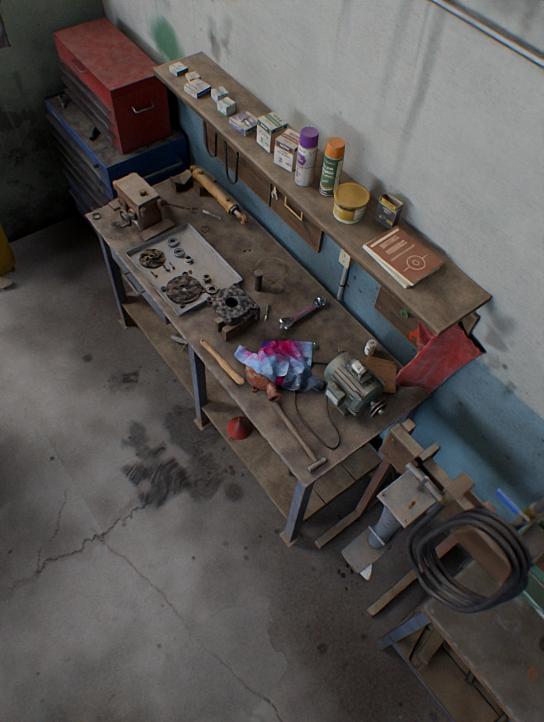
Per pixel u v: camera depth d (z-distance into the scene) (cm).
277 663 251.6
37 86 315.7
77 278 363.6
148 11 270.1
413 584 273.1
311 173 201.0
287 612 263.2
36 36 297.2
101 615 258.2
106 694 241.7
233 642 255.2
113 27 289.7
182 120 297.4
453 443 241.3
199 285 253.4
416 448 203.2
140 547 275.3
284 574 272.3
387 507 191.7
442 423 240.5
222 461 301.7
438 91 160.2
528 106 141.0
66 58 286.2
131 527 280.3
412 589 271.8
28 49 299.3
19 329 339.9
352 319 249.5
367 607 266.3
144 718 237.8
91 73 268.3
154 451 302.5
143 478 294.2
